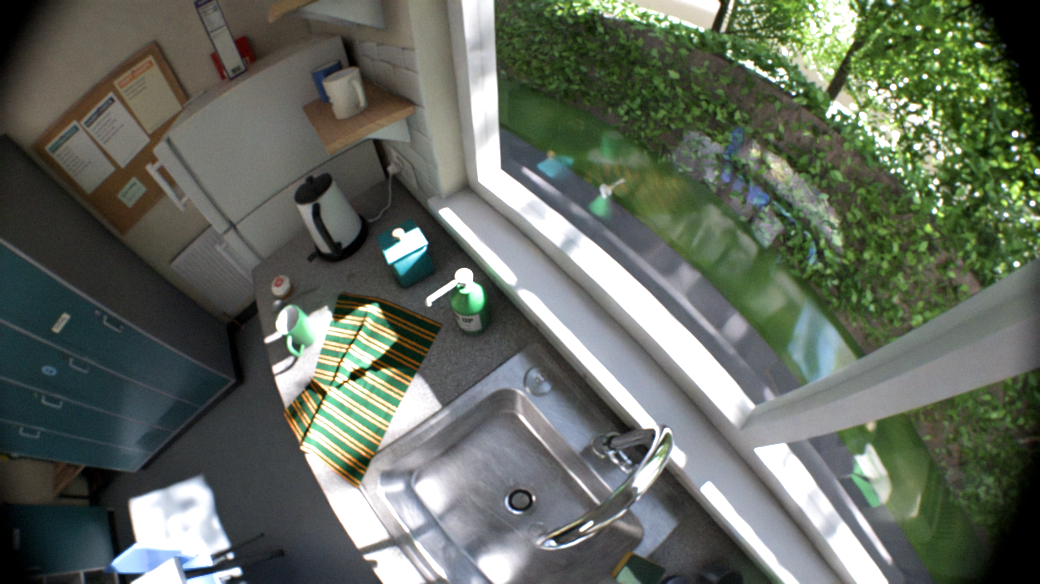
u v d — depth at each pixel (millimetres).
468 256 795
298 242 851
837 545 217
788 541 283
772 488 339
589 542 573
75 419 474
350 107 482
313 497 1180
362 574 985
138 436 879
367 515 478
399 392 617
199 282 1223
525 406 661
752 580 336
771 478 336
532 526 302
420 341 677
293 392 608
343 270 785
